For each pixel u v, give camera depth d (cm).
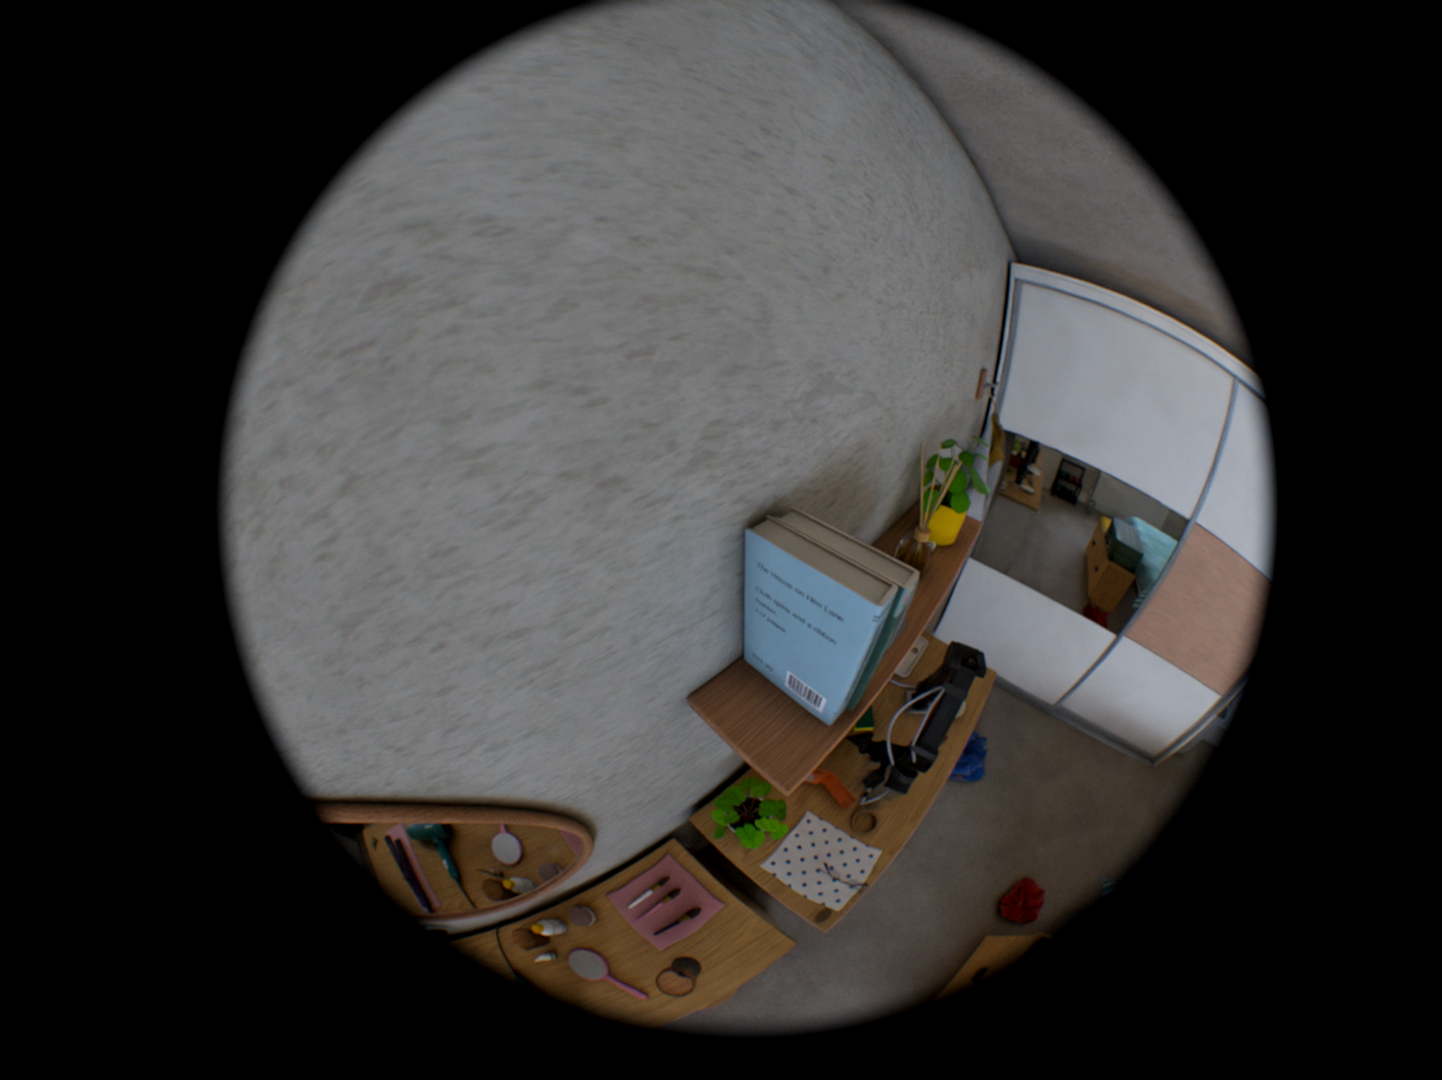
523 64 5.2
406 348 11.2
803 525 37.5
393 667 14.8
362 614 12.6
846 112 21.3
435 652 17.4
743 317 26.5
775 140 19.3
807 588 32.9
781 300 28.5
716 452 30.7
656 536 29.5
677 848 65.3
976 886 72.4
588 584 26.1
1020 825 93.0
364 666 12.8
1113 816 65.8
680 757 51.3
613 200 15.2
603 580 27.1
